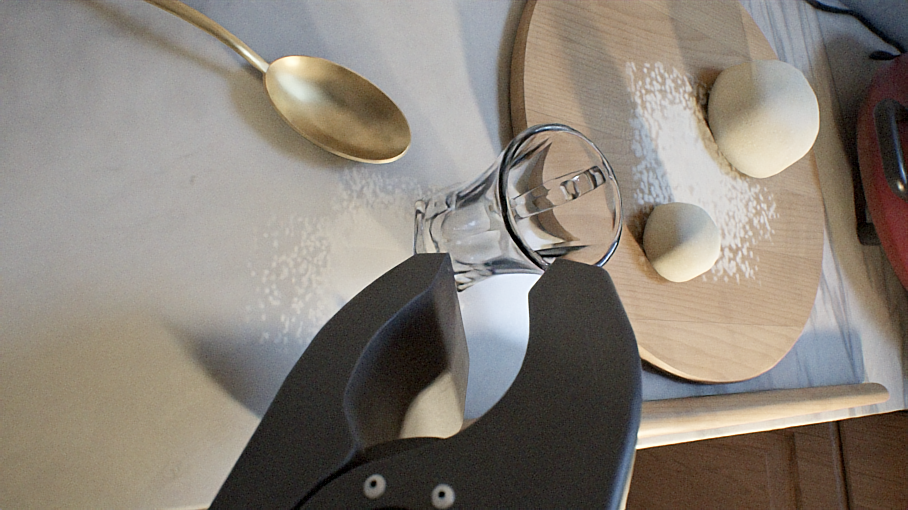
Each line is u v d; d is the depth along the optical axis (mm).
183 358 194
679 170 356
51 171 183
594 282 118
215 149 214
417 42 278
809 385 422
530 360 91
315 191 233
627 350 91
